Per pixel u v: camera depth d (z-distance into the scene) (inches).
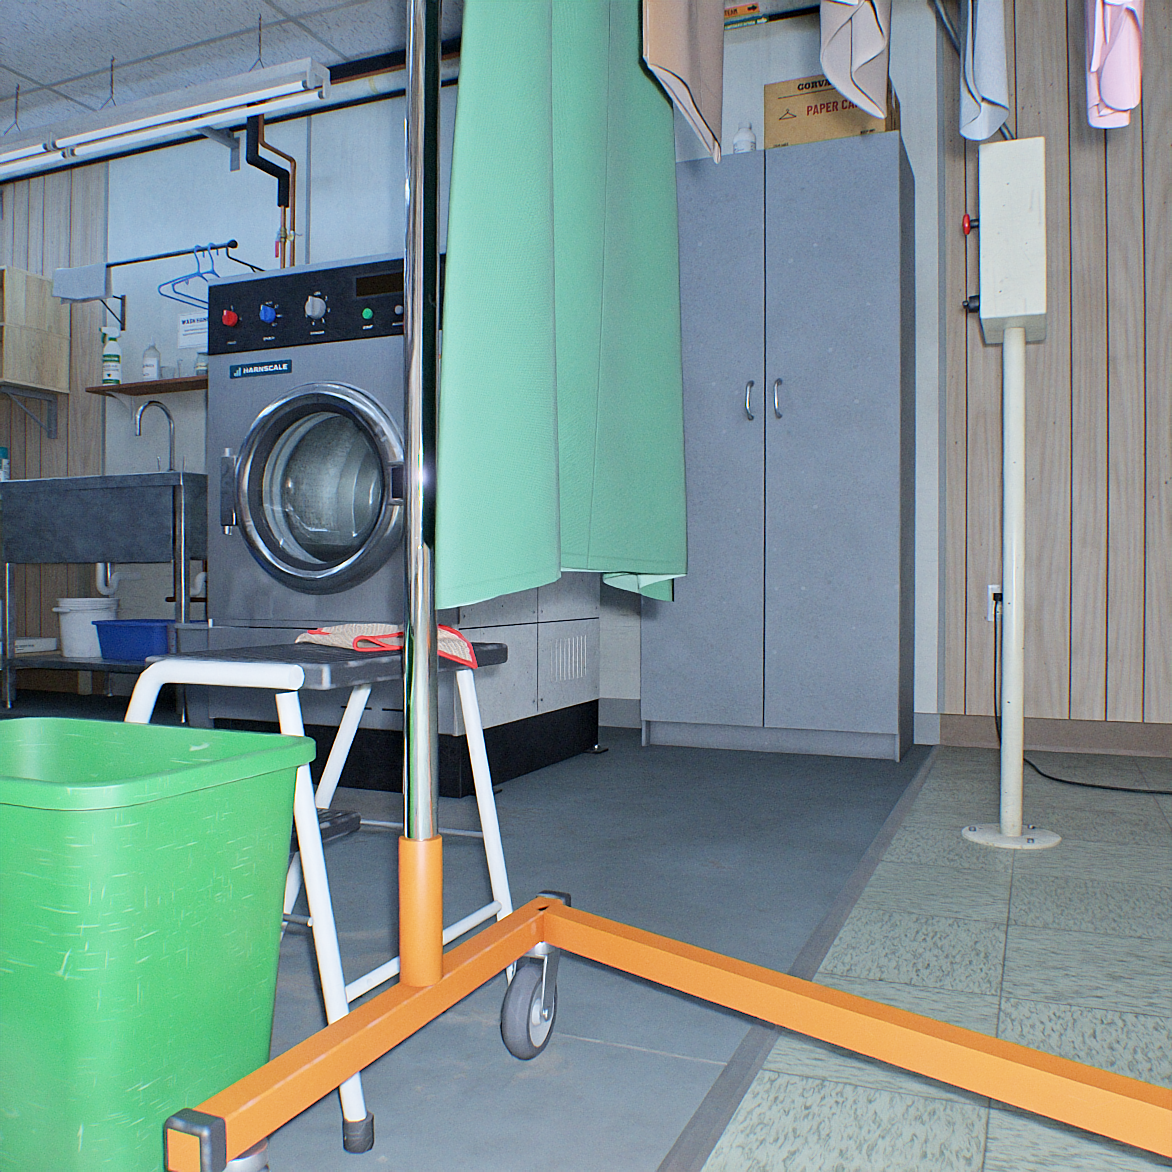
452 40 144.29
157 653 159.67
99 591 170.38
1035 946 58.43
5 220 195.47
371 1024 33.24
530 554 28.30
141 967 28.85
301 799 37.91
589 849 80.28
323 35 148.36
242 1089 28.72
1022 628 82.91
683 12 30.40
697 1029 47.79
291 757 33.44
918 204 131.98
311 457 120.51
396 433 98.65
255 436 104.16
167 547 149.91
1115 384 123.50
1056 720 126.25
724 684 125.97
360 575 99.95
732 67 141.06
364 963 55.94
